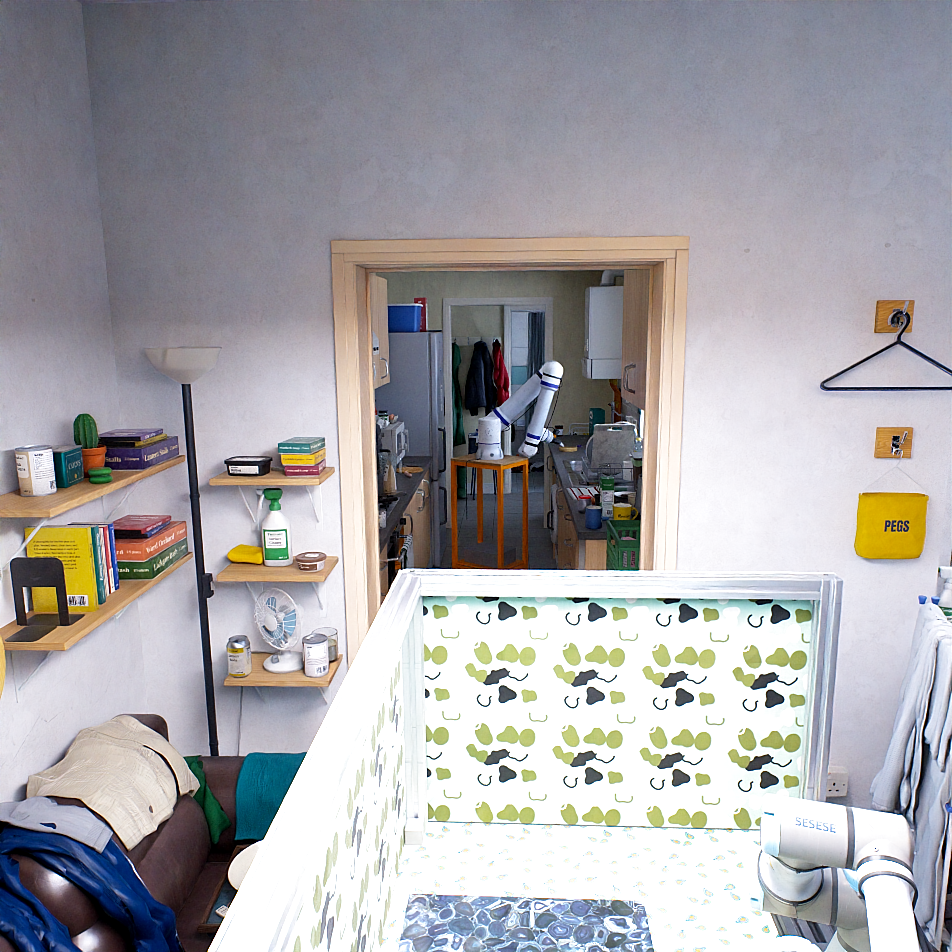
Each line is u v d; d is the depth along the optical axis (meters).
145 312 2.343
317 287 2.310
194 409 2.392
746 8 2.129
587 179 2.226
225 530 2.461
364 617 2.486
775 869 1.117
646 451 2.530
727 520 2.395
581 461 5.559
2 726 1.845
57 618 1.889
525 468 5.698
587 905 1.449
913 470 2.346
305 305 2.321
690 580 1.524
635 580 1.530
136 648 2.508
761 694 1.602
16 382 1.899
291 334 2.339
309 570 2.294
